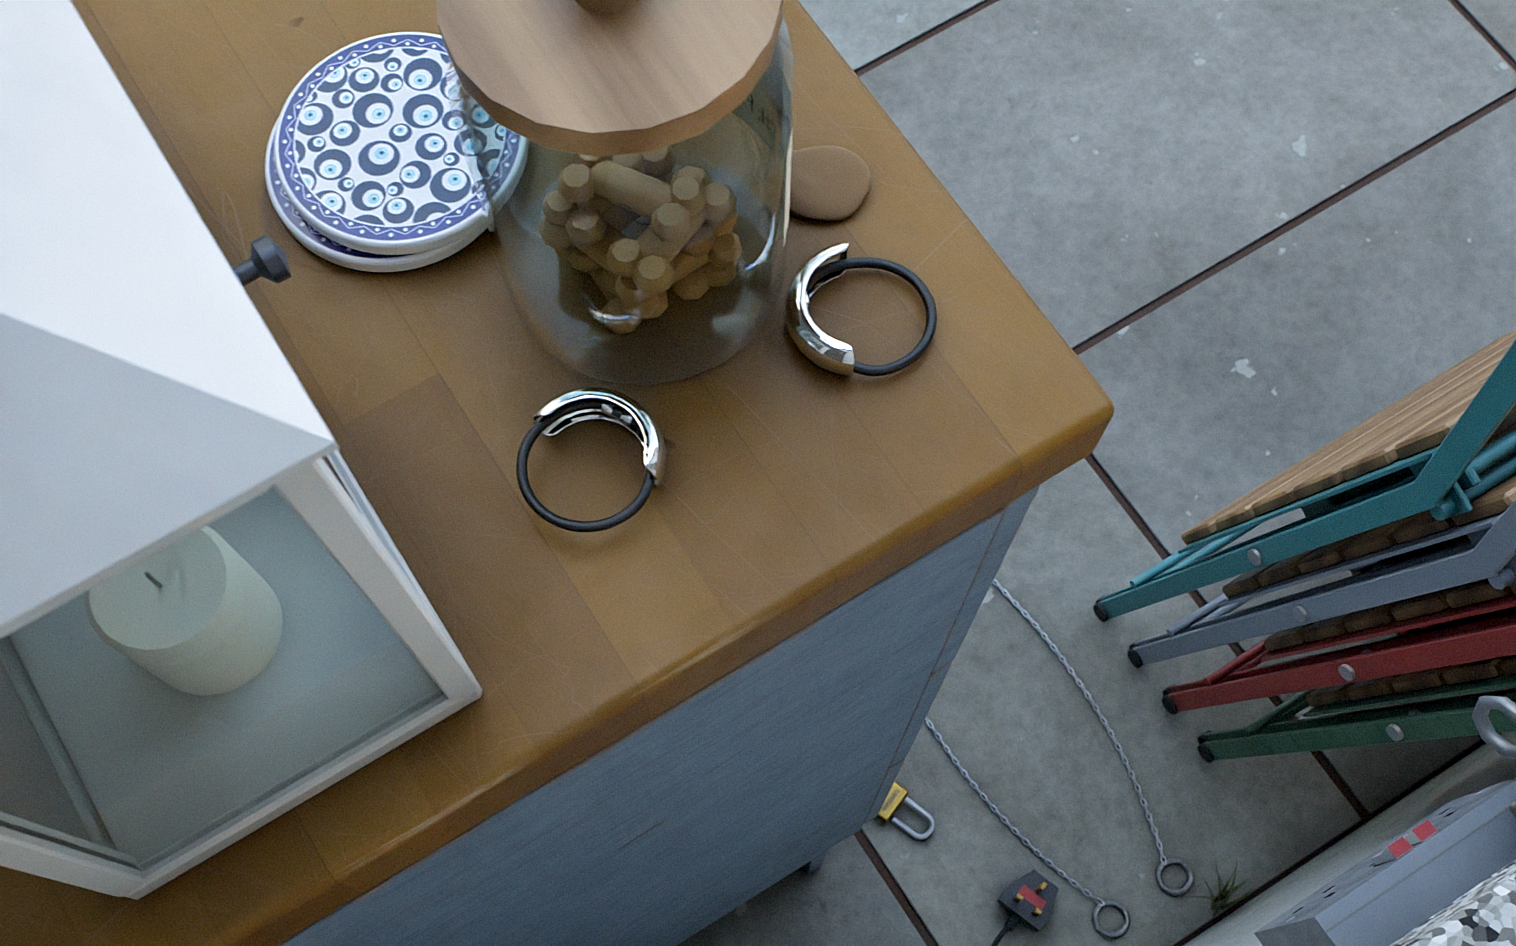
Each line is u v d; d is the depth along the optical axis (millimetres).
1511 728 880
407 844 467
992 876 1334
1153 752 1365
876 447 496
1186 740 1368
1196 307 1500
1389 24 1597
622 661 475
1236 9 1606
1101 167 1549
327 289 516
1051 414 498
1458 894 686
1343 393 1470
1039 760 1364
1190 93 1575
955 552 546
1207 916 1321
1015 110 1571
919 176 526
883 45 1597
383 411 502
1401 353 1482
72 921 453
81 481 263
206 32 548
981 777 1360
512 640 477
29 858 378
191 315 274
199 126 536
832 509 489
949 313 510
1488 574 819
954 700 1382
